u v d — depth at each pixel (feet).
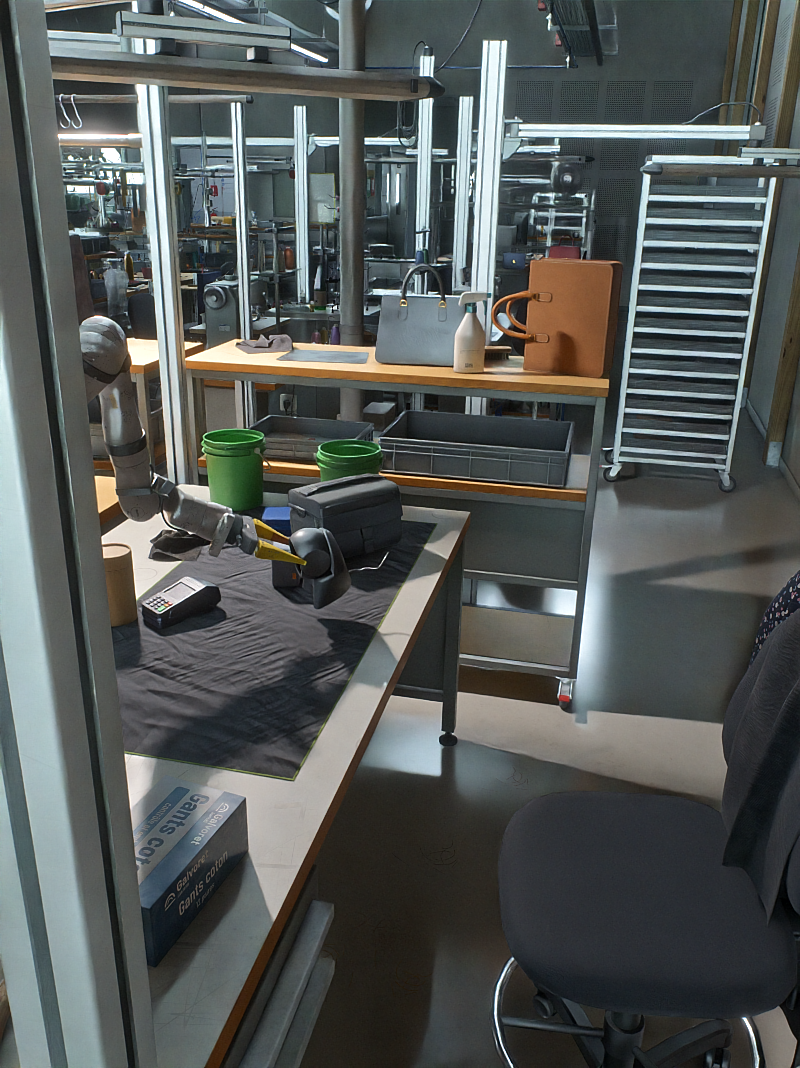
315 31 41.124
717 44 37.768
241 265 12.483
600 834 5.009
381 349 9.485
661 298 16.294
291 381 9.369
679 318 17.530
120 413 5.281
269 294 39.309
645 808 5.205
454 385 8.978
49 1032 1.790
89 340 4.837
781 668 4.532
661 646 11.357
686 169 9.548
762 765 4.392
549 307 9.046
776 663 4.572
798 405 17.725
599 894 4.585
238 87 4.607
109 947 1.721
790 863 4.066
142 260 29.649
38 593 1.387
